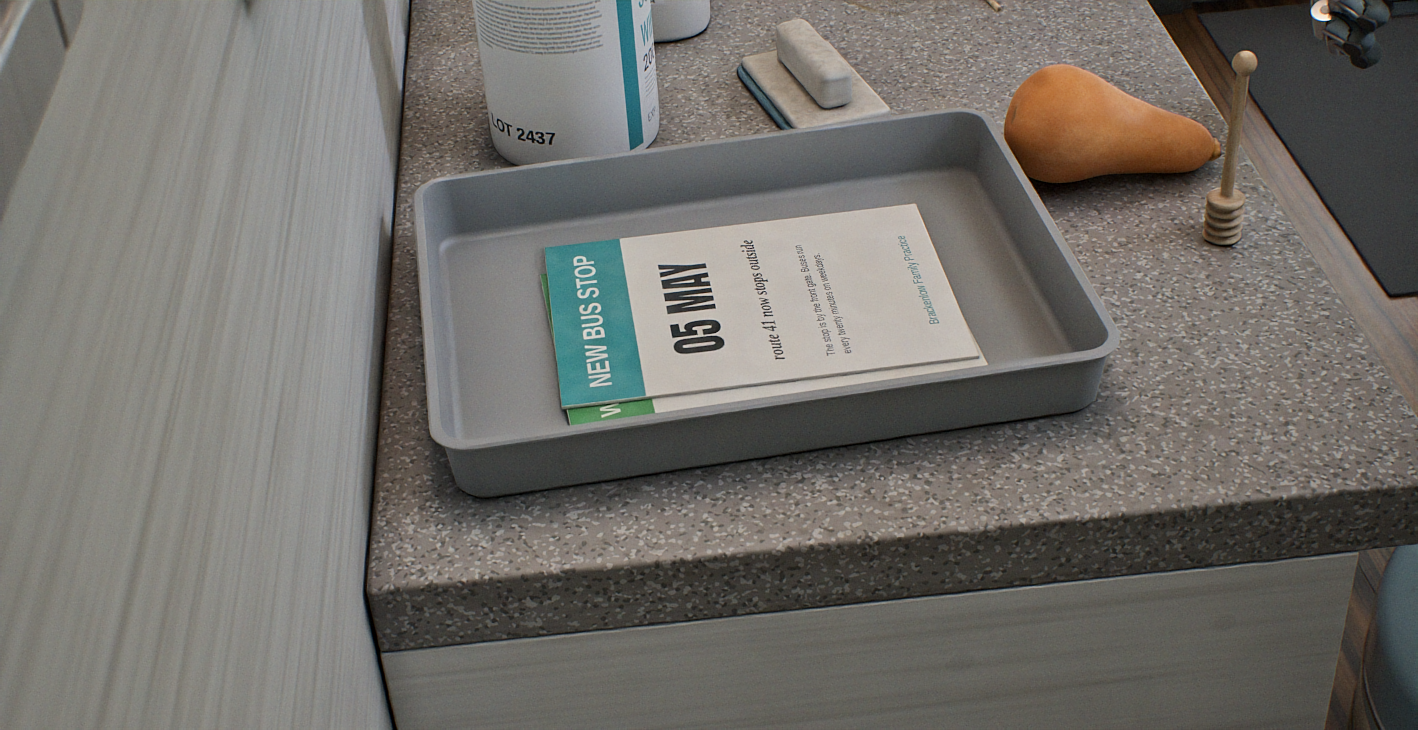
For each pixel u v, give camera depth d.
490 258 1.061
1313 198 2.716
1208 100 1.153
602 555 0.859
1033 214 0.997
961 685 0.916
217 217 0.624
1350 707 1.941
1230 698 0.935
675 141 1.159
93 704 0.434
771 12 1.292
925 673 0.909
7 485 0.391
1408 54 3.027
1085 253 1.029
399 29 1.267
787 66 1.187
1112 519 0.860
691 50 1.255
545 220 1.081
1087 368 0.897
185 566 0.534
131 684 0.467
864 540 0.857
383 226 1.070
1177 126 1.065
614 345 0.976
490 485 0.888
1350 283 2.541
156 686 0.490
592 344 0.978
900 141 1.087
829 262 1.024
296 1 0.837
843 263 1.022
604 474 0.895
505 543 0.871
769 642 0.889
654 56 1.143
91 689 0.434
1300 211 2.691
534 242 1.071
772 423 0.889
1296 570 0.887
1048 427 0.911
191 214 0.586
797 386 0.941
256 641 0.618
